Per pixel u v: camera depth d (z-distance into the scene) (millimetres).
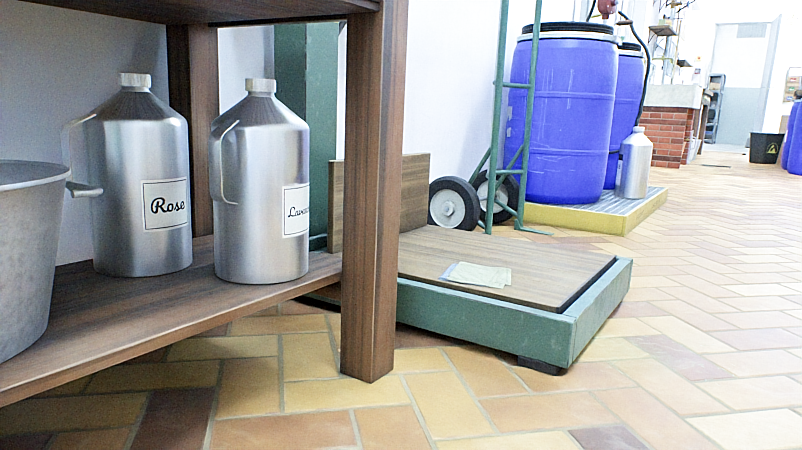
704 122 8199
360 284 993
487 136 2731
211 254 1086
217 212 916
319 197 1488
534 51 2257
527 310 1098
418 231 1718
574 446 853
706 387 1061
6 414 874
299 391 981
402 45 939
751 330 1361
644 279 1754
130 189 894
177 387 979
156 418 880
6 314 604
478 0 2439
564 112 2468
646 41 5755
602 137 2543
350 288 1007
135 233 910
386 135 938
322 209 1506
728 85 12498
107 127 872
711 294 1630
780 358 1205
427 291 1205
